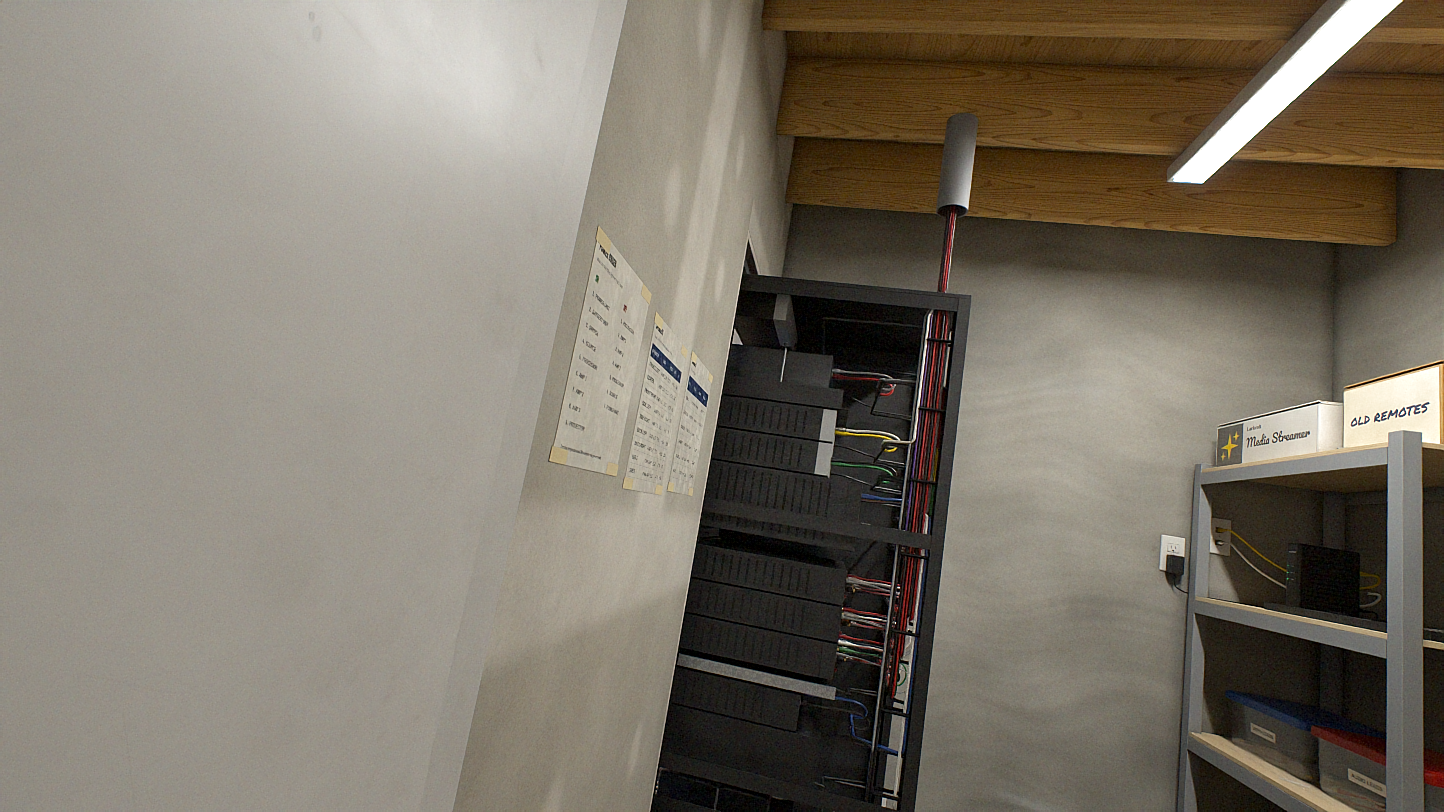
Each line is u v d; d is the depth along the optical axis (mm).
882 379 1611
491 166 302
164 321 165
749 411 1667
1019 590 2086
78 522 152
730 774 1455
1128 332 2175
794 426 1640
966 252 2320
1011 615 2077
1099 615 2034
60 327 143
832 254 2405
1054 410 2170
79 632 156
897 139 1791
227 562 193
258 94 182
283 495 210
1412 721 1212
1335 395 2021
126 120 150
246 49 176
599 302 760
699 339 1278
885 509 2042
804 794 1422
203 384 178
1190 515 2042
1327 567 1719
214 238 175
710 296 1320
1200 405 2096
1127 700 1978
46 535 146
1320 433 1588
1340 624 1392
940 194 1624
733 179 1381
